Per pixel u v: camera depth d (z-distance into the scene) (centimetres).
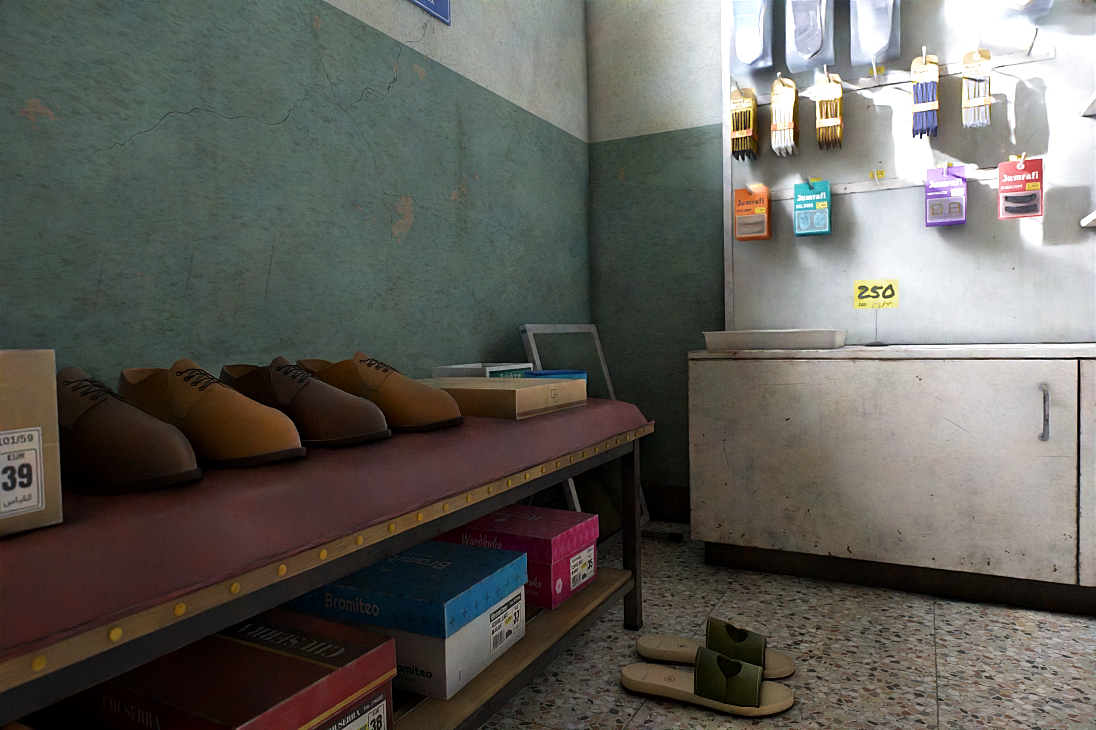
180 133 99.4
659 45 208.9
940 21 174.1
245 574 55.1
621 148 215.6
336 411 81.1
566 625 111.4
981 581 147.5
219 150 104.9
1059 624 135.4
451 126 156.5
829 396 154.0
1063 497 135.6
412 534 76.7
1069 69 162.8
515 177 181.1
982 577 147.4
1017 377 138.1
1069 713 104.6
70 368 66.1
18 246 81.5
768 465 160.5
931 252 177.1
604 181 218.6
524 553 107.3
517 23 182.2
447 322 155.0
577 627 113.7
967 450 142.5
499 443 92.3
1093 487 133.4
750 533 163.0
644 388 215.5
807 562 163.2
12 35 81.0
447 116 155.2
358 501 67.9
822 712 106.3
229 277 106.3
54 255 84.9
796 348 162.7
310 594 97.5
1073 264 164.0
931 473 145.6
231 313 106.6
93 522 50.4
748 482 162.7
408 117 143.4
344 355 127.4
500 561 103.7
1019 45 167.0
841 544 154.2
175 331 98.6
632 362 216.9
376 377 95.8
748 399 162.0
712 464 166.4
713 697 107.0
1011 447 139.1
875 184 181.8
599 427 118.3
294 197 117.4
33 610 43.0
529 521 127.3
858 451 151.8
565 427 108.9
